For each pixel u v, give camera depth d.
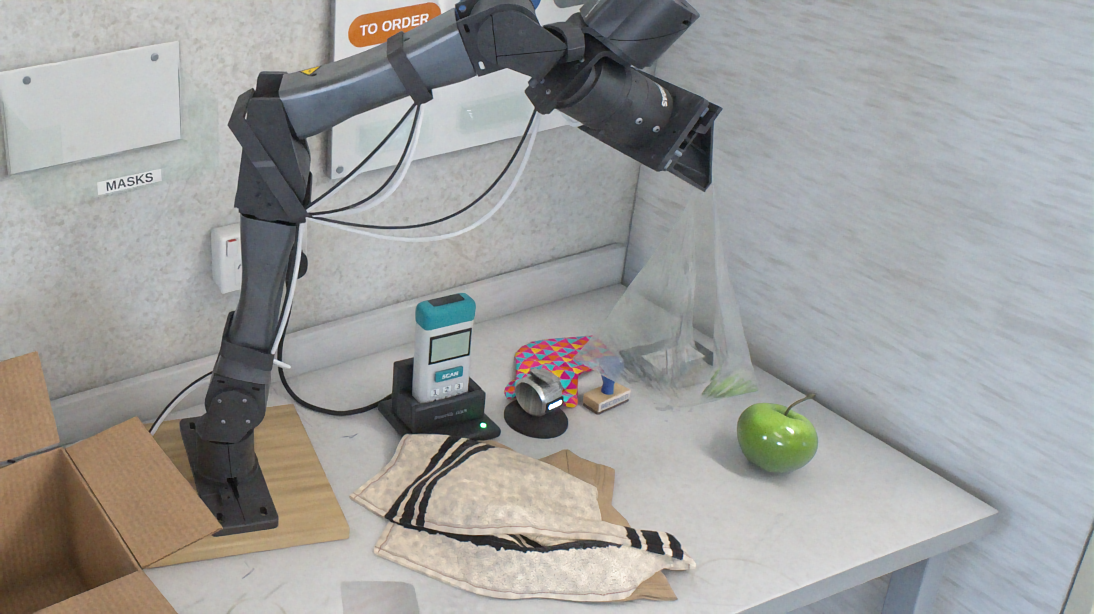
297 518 1.197
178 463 1.285
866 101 1.257
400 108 1.359
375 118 1.350
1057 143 1.099
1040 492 1.186
